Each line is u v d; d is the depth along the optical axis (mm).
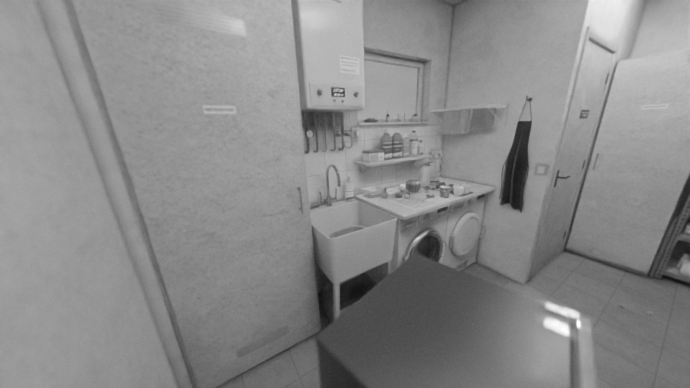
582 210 2448
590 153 2349
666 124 1907
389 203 1816
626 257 2239
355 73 1489
